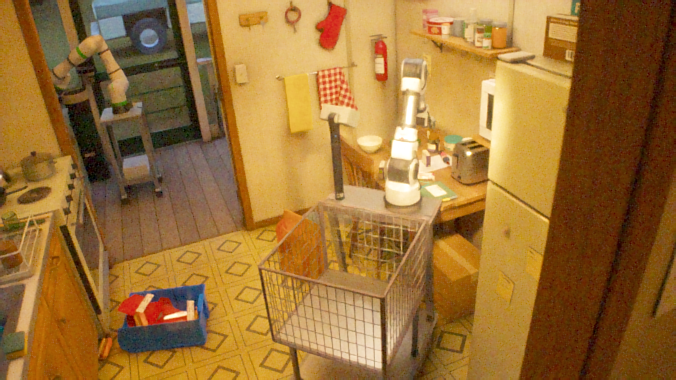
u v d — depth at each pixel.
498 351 1.857
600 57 0.502
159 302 2.792
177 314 2.849
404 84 2.052
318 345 1.982
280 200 3.743
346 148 2.819
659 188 0.511
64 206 2.480
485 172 2.549
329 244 3.508
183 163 4.954
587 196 0.570
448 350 2.557
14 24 2.578
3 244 1.861
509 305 1.719
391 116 3.788
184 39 4.848
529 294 1.595
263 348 2.680
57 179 2.673
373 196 2.317
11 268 1.874
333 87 3.425
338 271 2.399
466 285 2.657
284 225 3.187
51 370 1.759
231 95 3.236
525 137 1.433
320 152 3.692
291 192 3.749
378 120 3.760
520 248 1.585
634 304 0.606
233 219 3.921
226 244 3.609
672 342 0.747
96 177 4.739
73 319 2.278
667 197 0.526
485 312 1.884
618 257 0.551
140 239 3.758
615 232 0.541
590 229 0.577
